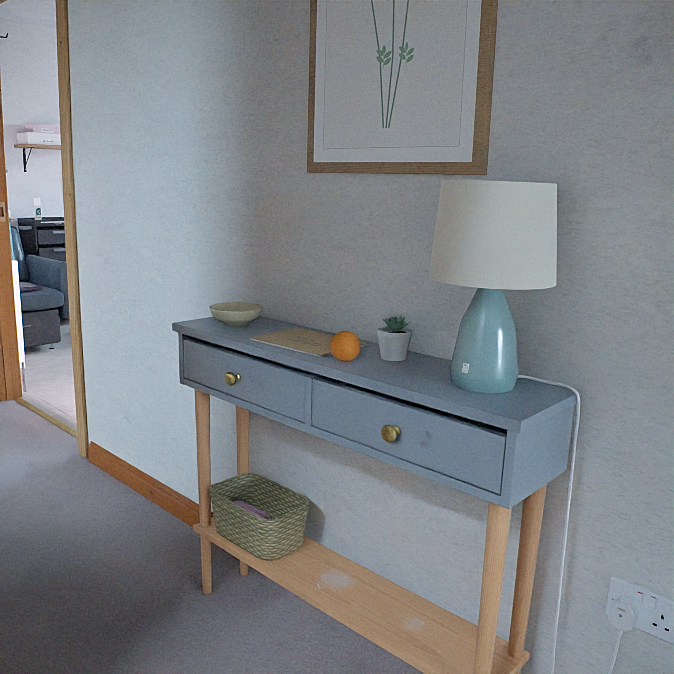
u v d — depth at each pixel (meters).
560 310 1.251
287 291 1.774
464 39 1.280
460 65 1.295
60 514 2.305
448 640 1.392
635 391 1.173
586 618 1.301
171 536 2.192
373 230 1.539
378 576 1.624
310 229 1.680
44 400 3.502
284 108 1.682
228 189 1.884
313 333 1.612
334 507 1.769
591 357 1.221
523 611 1.312
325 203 1.631
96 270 2.504
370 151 1.482
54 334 4.507
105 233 2.415
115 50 2.199
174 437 2.283
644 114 1.093
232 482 1.853
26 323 4.350
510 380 1.189
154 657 1.616
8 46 5.016
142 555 2.071
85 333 2.645
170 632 1.713
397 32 1.385
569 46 1.162
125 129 2.222
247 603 1.849
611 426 1.213
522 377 1.263
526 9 1.206
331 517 1.783
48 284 4.621
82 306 2.630
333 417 1.367
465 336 1.194
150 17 2.033
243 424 1.869
